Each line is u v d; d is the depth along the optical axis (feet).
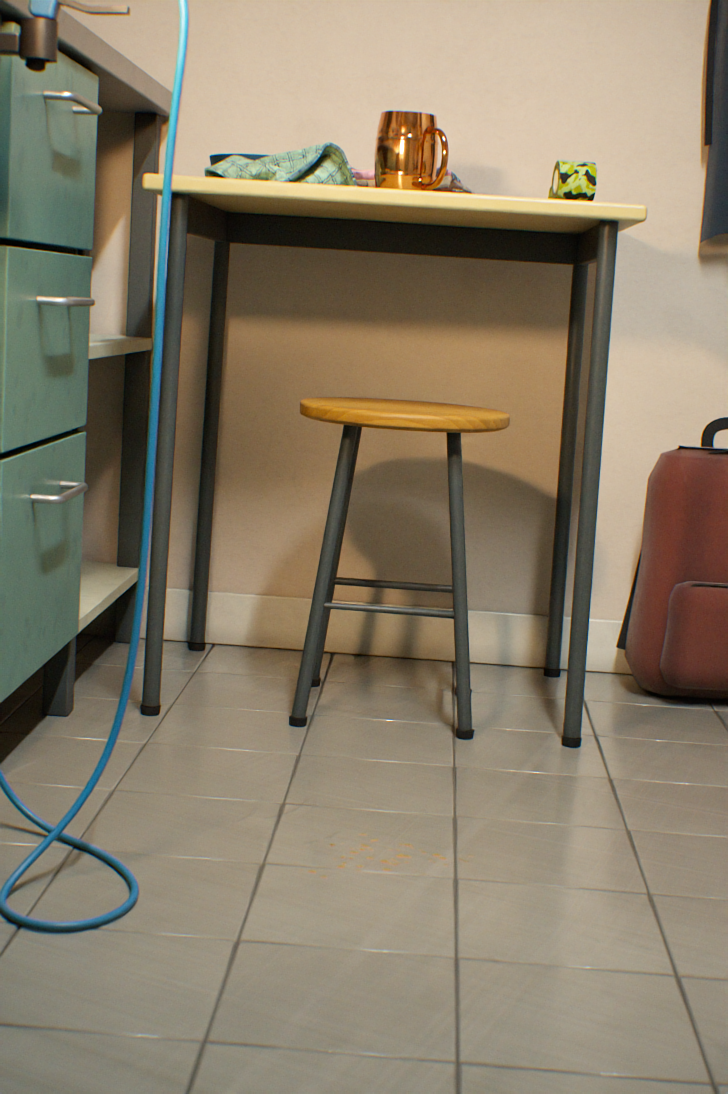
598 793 6.492
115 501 8.688
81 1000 4.322
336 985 4.521
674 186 8.288
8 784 5.583
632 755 7.081
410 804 6.188
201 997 4.388
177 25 8.278
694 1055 4.237
